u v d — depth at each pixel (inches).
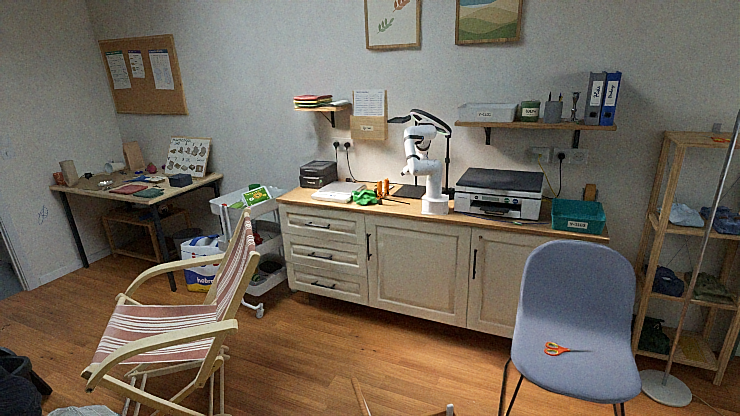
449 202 90.74
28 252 122.62
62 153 128.06
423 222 84.26
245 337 98.56
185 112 127.26
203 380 68.69
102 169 140.06
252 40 108.69
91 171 136.78
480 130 92.17
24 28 115.45
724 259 80.60
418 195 94.69
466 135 93.87
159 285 123.64
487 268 82.06
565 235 72.99
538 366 60.84
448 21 87.04
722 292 74.61
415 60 92.76
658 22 72.73
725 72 71.32
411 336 96.33
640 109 78.32
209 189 135.35
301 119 110.92
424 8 88.12
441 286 87.90
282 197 98.96
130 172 136.45
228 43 112.18
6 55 112.42
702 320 86.74
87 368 61.84
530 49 82.49
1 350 74.27
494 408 75.92
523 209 78.45
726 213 74.97
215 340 66.96
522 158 90.50
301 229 98.77
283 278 109.70
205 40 115.04
